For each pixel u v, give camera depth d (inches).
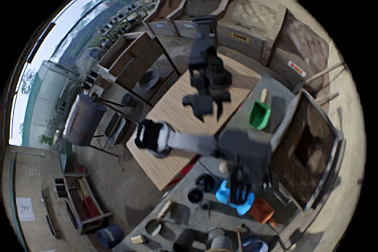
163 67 68.54
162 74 67.88
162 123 13.81
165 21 54.59
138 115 70.51
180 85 30.03
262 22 25.30
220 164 20.18
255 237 15.73
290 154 12.77
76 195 73.19
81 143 46.72
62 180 56.62
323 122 9.57
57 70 81.63
